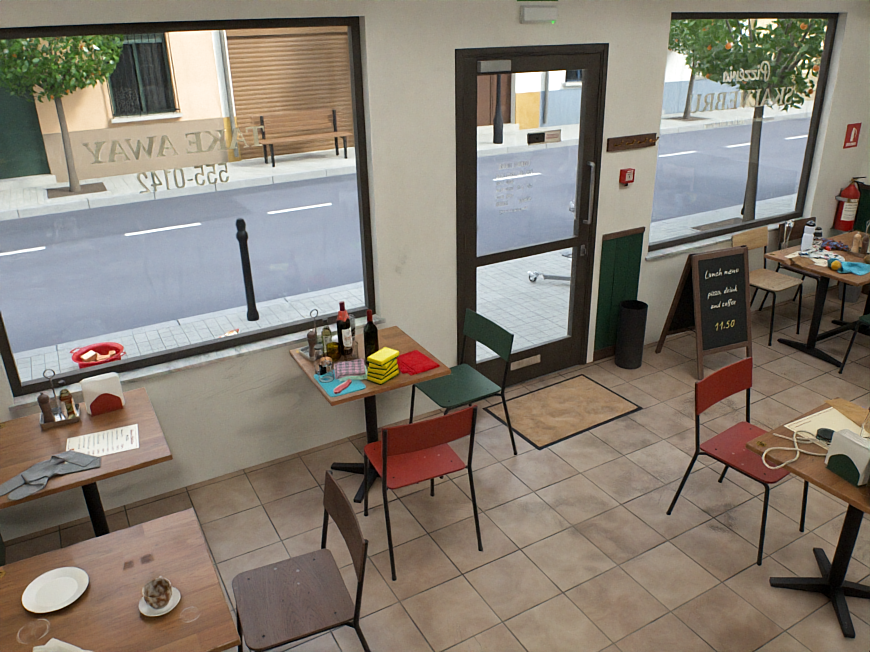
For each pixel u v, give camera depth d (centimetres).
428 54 378.1
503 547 343.8
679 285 498.9
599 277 500.9
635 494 379.5
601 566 330.0
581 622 299.3
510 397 480.7
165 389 369.4
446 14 375.2
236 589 260.4
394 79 373.4
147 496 385.2
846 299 623.1
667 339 561.0
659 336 558.1
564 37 417.3
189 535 245.2
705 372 507.5
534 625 298.5
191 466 392.4
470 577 325.6
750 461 327.9
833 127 579.6
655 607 305.7
